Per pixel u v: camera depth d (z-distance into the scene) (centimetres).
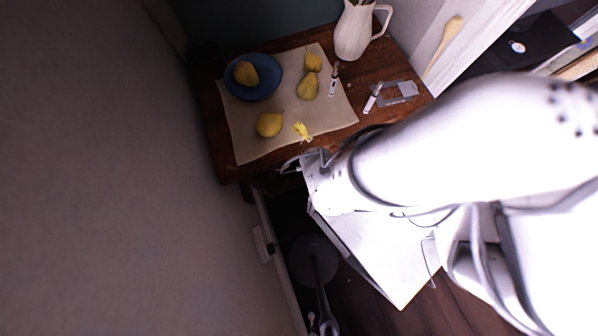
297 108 61.6
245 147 57.4
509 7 56.3
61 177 19.7
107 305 19.4
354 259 91.7
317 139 58.2
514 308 15.2
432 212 18.9
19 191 16.3
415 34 64.7
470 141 10.2
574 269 11.3
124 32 41.2
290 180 113.5
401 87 63.5
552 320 12.4
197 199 45.1
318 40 70.7
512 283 14.9
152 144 36.3
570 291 11.4
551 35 91.5
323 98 62.7
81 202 20.6
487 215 28.2
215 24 60.7
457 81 109.7
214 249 44.2
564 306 11.6
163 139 40.5
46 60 22.6
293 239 118.3
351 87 64.1
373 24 73.1
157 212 31.0
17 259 14.8
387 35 71.3
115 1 42.3
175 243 32.4
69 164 20.9
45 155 19.0
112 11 39.7
